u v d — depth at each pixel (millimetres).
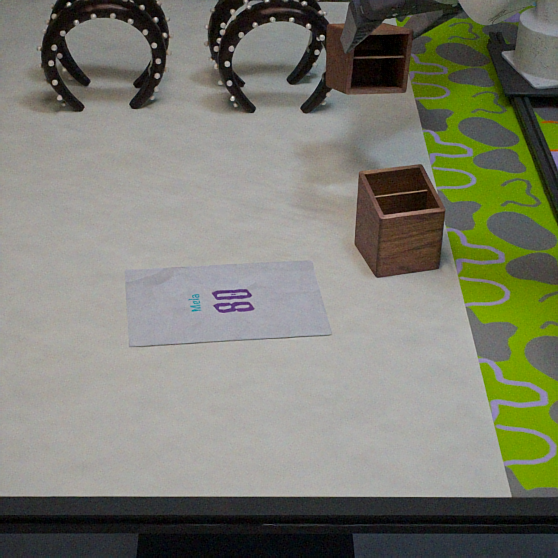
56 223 1596
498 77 1937
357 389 1339
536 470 1244
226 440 1266
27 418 1286
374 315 1450
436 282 1509
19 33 2080
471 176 1727
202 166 1728
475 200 1673
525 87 1901
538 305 1477
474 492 1214
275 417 1297
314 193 1675
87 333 1407
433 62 2032
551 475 1238
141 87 1865
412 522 1245
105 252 1544
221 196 1662
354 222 1617
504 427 1296
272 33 2108
